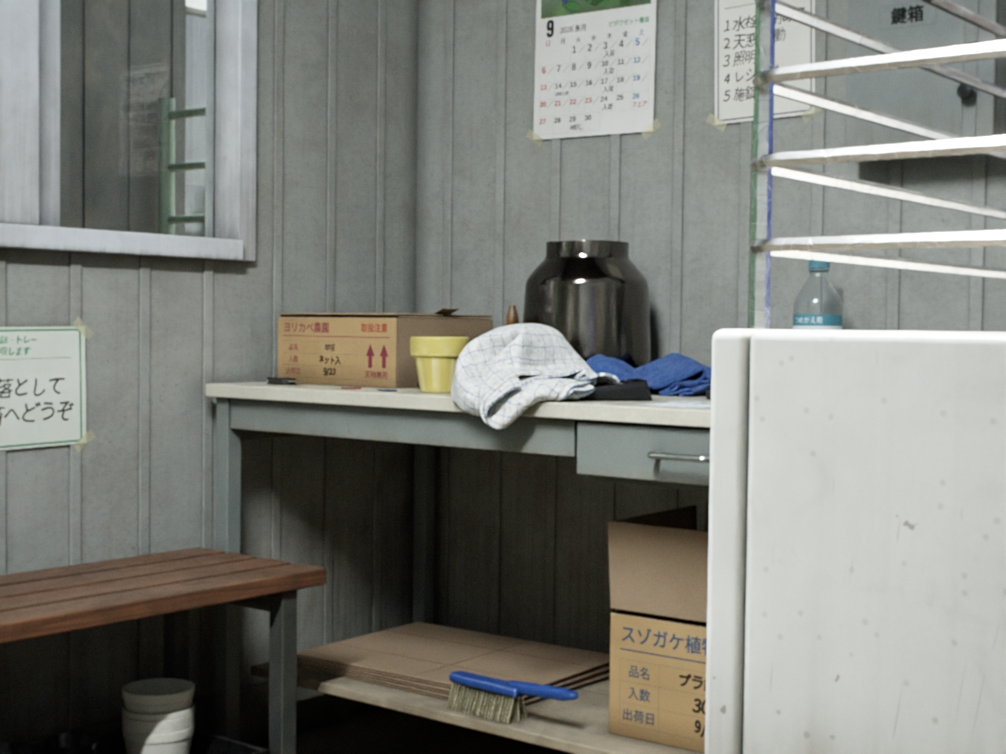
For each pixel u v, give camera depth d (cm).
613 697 234.2
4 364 243.1
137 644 267.2
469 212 313.7
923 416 35.6
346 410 252.1
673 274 280.6
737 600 39.0
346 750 286.4
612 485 290.7
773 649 38.3
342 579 308.9
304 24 295.0
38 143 245.2
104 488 260.3
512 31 305.1
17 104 241.8
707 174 275.7
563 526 299.3
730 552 39.1
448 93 316.2
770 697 38.4
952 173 245.4
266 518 291.2
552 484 300.3
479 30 310.8
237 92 280.6
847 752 37.1
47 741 233.5
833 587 37.2
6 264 243.4
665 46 281.1
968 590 34.9
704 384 247.6
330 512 304.8
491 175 309.5
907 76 240.4
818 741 37.6
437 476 321.2
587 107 292.6
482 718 242.7
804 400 37.6
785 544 38.1
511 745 291.2
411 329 264.5
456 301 316.6
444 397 235.0
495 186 308.9
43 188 253.6
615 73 288.1
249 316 286.0
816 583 37.5
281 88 290.1
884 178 253.1
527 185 303.4
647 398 228.3
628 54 286.0
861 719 36.8
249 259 283.5
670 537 225.3
